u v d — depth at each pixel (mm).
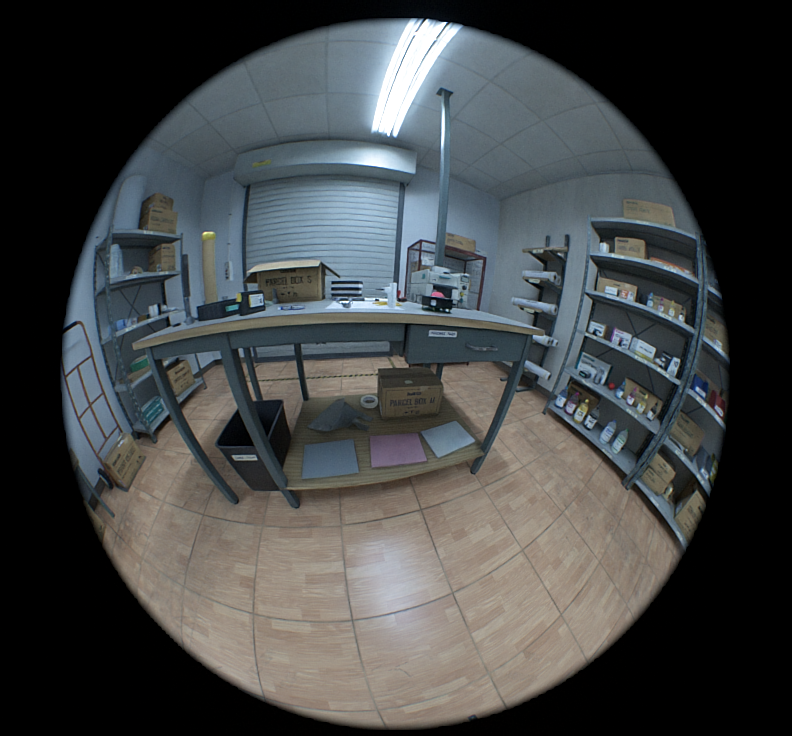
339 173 1342
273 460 519
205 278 367
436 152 1227
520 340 550
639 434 622
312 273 649
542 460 959
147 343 197
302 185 1329
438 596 381
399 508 739
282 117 483
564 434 1173
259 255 1556
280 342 371
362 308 426
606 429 822
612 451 738
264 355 2085
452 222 1999
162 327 881
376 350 2509
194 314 1395
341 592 379
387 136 1022
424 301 508
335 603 336
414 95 432
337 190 1482
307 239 1662
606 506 490
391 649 197
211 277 383
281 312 352
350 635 233
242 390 384
